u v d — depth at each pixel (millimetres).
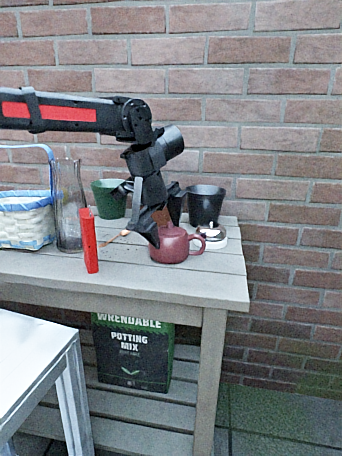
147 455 721
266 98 775
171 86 802
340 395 1094
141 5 748
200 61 769
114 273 552
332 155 797
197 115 820
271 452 926
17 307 1229
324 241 887
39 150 943
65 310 1182
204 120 823
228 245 685
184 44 761
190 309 534
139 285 514
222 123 817
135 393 885
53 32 807
